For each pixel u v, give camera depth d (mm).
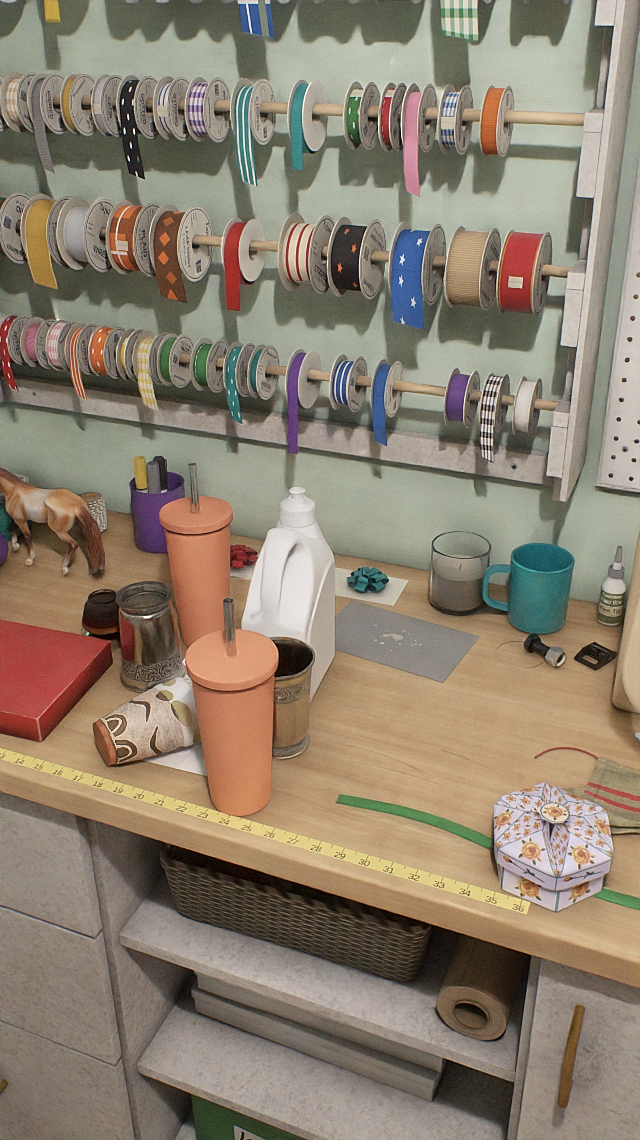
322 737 1200
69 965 1326
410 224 1317
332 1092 1394
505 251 1182
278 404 1509
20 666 1268
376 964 1239
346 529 1562
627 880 1008
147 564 1558
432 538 1513
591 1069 1047
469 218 1286
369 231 1248
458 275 1206
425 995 1228
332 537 1579
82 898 1248
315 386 1408
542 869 951
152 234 1337
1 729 1205
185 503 1317
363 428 1459
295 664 1177
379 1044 1383
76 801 1128
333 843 1053
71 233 1386
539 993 1026
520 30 1171
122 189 1449
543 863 952
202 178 1396
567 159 1213
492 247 1216
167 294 1370
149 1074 1432
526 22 1165
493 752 1175
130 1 1245
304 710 1150
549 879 951
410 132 1167
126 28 1343
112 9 1338
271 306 1443
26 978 1379
